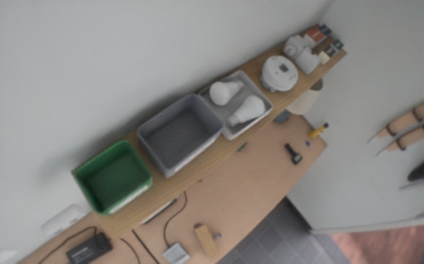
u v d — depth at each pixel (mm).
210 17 376
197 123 577
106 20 237
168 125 558
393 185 971
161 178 507
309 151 1207
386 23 660
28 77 212
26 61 195
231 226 966
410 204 910
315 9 717
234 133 587
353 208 1311
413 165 824
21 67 195
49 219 600
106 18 234
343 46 872
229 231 955
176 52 400
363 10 708
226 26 439
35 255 725
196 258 881
